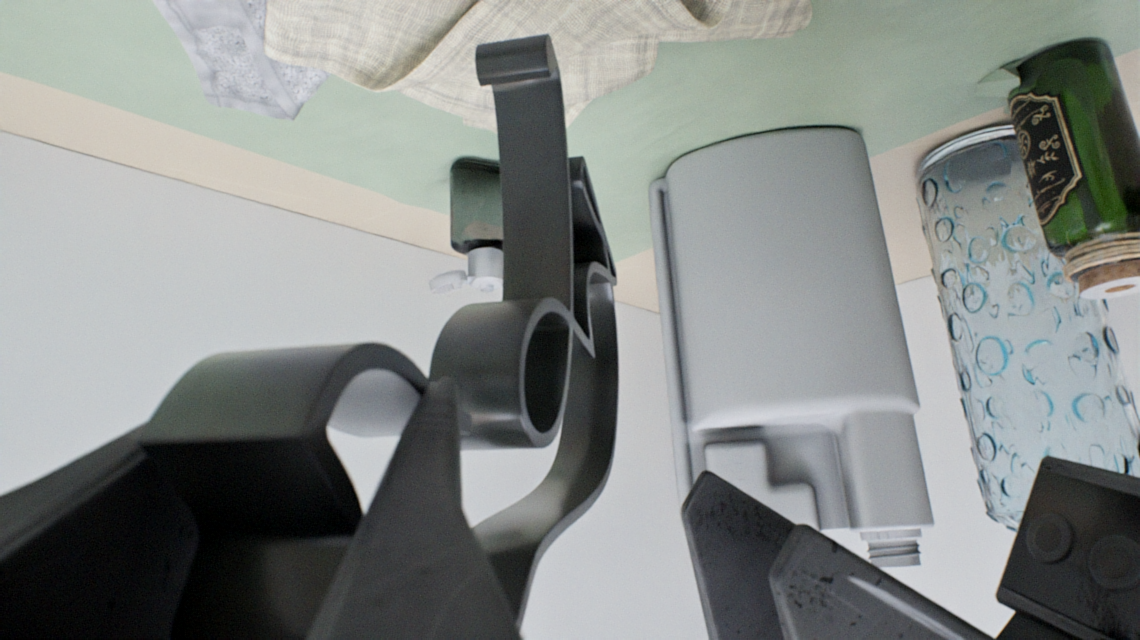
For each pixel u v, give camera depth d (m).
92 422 0.400
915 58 0.387
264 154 0.442
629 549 0.669
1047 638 0.180
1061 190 0.368
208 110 0.397
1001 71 0.396
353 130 0.423
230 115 0.402
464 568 0.051
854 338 0.403
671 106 0.417
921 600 0.137
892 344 0.405
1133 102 0.442
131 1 0.318
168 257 0.450
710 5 0.309
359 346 0.074
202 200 0.474
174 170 0.456
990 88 0.407
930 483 0.690
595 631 0.616
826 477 0.416
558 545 0.611
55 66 0.355
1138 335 0.596
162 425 0.067
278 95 0.341
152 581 0.070
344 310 0.526
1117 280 0.351
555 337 0.169
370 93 0.390
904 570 0.694
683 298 0.450
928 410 0.703
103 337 0.415
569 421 0.228
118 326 0.421
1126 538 0.170
